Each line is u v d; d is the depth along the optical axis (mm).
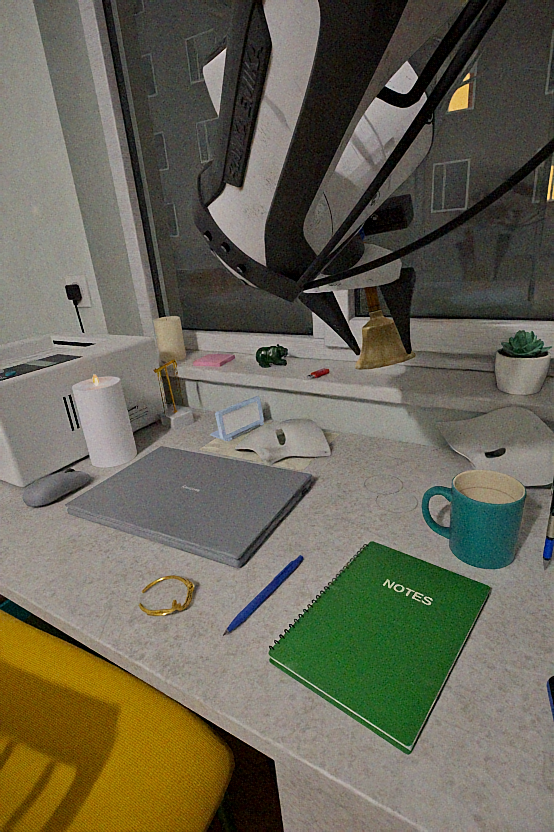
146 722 605
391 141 288
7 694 684
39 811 556
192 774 575
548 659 425
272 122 195
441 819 317
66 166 1094
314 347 1061
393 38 152
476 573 535
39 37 995
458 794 330
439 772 344
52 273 1271
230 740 1098
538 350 720
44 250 1253
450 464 779
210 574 569
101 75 1089
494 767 345
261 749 387
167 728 600
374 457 824
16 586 576
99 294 1203
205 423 1043
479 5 140
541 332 790
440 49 154
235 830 919
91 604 537
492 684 406
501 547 522
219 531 613
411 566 537
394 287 480
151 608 523
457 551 553
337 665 423
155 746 586
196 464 803
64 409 851
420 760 353
